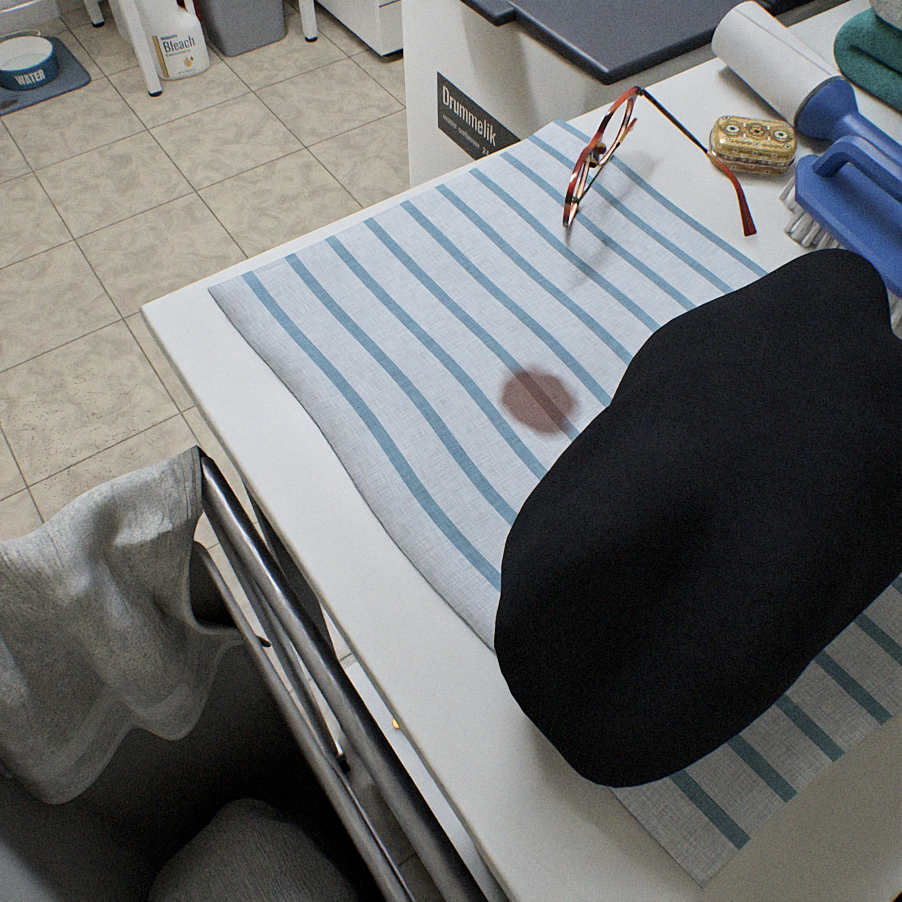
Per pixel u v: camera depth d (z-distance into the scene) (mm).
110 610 529
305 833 791
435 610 392
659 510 291
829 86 573
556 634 306
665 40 691
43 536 512
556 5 724
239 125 2121
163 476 538
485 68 804
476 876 932
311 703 945
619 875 327
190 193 1964
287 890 664
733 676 284
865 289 355
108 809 779
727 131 577
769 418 306
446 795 353
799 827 337
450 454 441
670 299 507
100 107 2170
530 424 453
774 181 577
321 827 991
